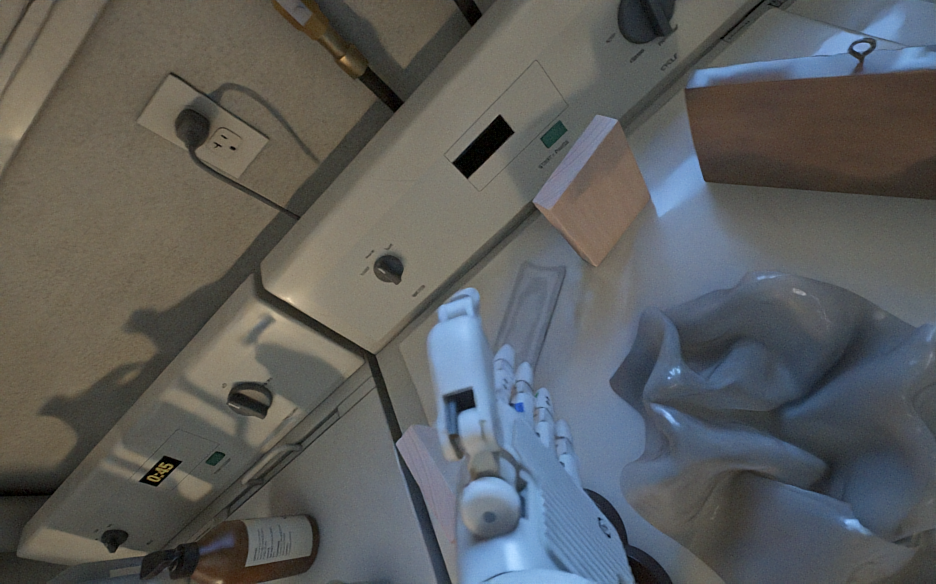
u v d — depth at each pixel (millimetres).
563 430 254
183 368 555
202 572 434
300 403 619
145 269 567
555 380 403
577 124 473
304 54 468
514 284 472
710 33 448
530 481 140
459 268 547
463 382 128
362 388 590
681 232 383
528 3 401
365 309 552
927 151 255
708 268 358
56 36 371
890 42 340
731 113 295
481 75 426
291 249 497
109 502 652
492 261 504
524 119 458
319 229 481
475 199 498
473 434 121
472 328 139
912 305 276
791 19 394
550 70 436
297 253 492
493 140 462
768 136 300
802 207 333
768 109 278
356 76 469
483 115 448
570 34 422
